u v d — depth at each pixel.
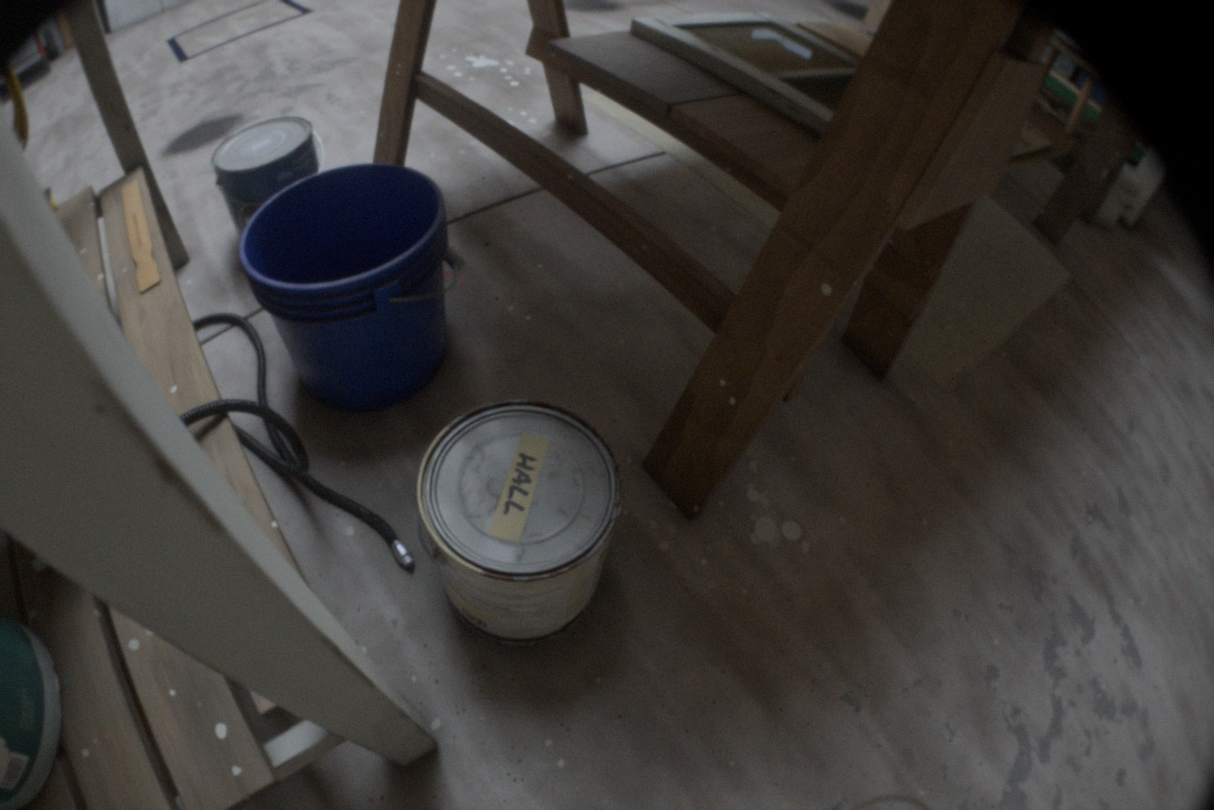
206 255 0.908
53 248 0.086
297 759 0.408
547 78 1.000
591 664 0.651
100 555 0.130
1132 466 0.825
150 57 1.455
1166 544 0.756
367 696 0.346
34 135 1.262
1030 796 0.583
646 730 0.623
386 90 0.838
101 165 1.093
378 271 0.567
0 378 0.079
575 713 0.628
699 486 0.690
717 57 0.748
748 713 0.633
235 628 0.200
